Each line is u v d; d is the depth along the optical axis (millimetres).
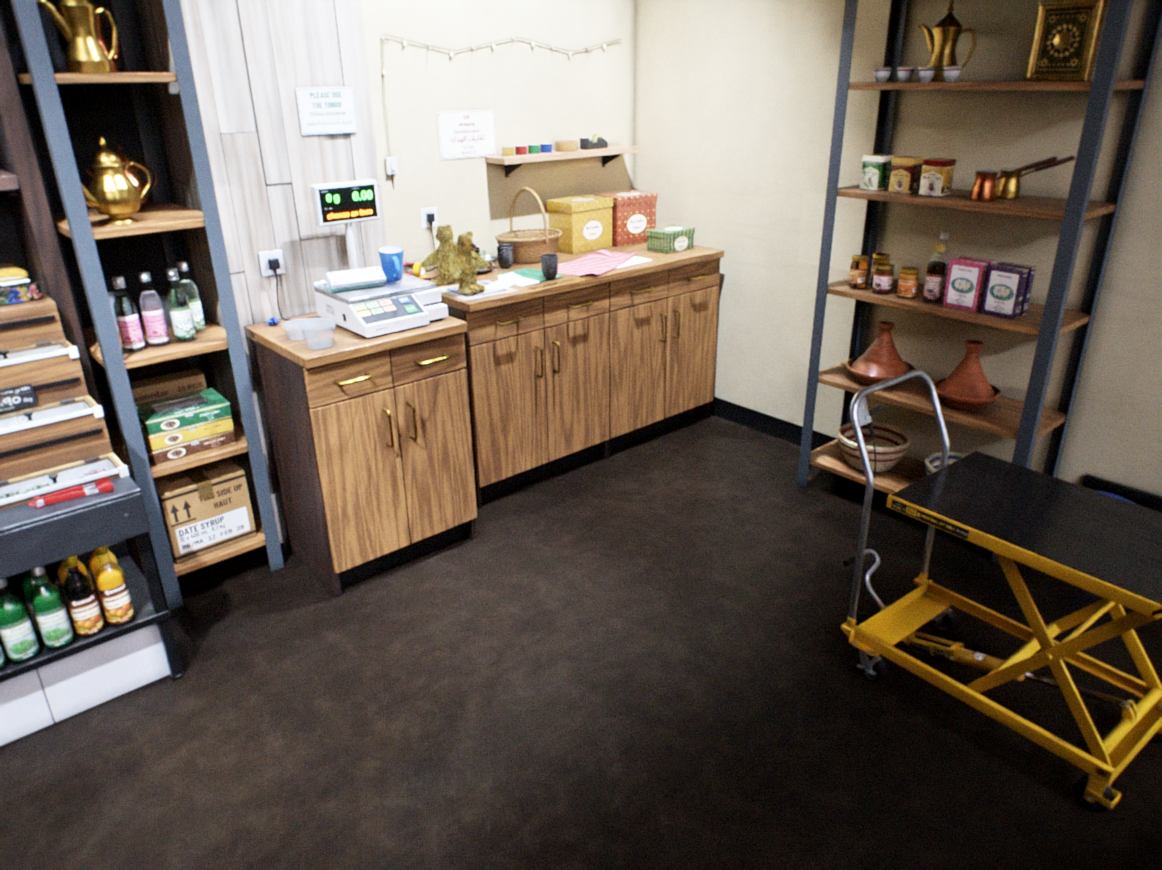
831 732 2323
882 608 2662
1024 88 2605
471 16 3581
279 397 2855
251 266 2906
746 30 3707
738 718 2378
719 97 3913
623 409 3954
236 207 2816
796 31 3527
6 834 2044
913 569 3075
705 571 3081
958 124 3132
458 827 2045
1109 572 1902
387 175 3539
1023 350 3177
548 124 4008
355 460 2826
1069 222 2607
